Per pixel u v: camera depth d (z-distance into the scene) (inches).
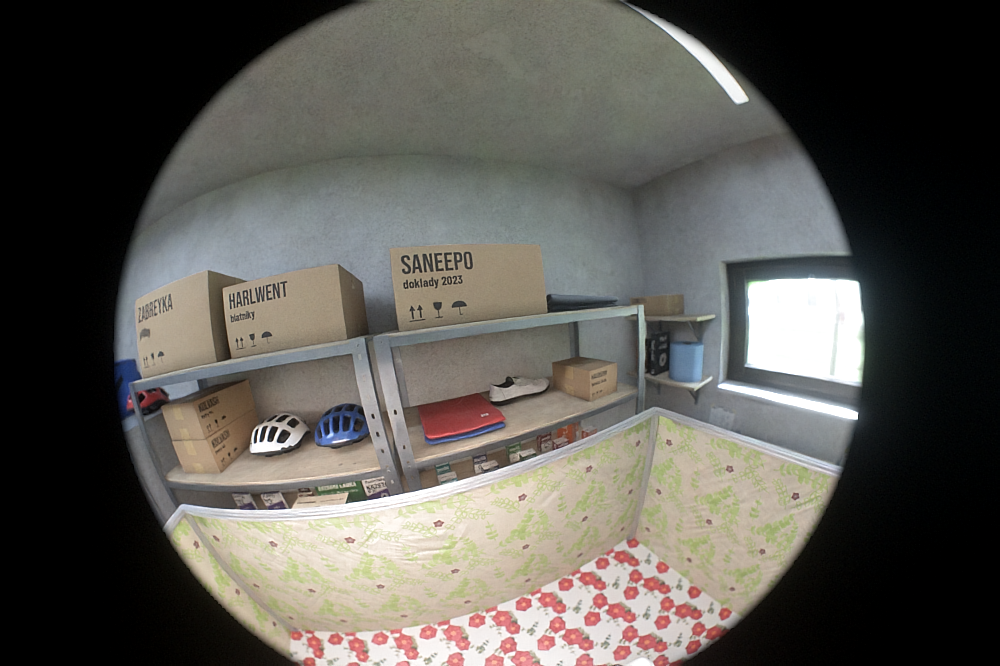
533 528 24.95
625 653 12.65
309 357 18.43
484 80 19.77
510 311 26.54
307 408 32.78
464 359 41.17
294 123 18.51
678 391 49.99
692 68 10.95
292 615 14.72
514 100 23.75
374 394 20.63
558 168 42.97
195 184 17.00
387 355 20.74
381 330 36.02
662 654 9.75
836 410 13.91
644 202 48.94
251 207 25.62
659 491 28.98
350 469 20.87
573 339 48.62
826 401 17.62
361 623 18.43
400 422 21.68
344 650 14.01
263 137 17.95
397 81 17.76
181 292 13.51
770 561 9.17
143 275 16.05
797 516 8.49
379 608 19.23
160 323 12.26
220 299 17.39
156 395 14.97
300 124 19.21
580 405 31.45
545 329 46.12
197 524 10.88
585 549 29.55
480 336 41.74
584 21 9.37
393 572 19.54
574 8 7.67
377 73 15.65
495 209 40.22
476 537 22.40
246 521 13.80
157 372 12.24
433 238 37.21
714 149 26.83
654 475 30.10
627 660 11.32
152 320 11.51
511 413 32.01
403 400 38.15
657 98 19.30
